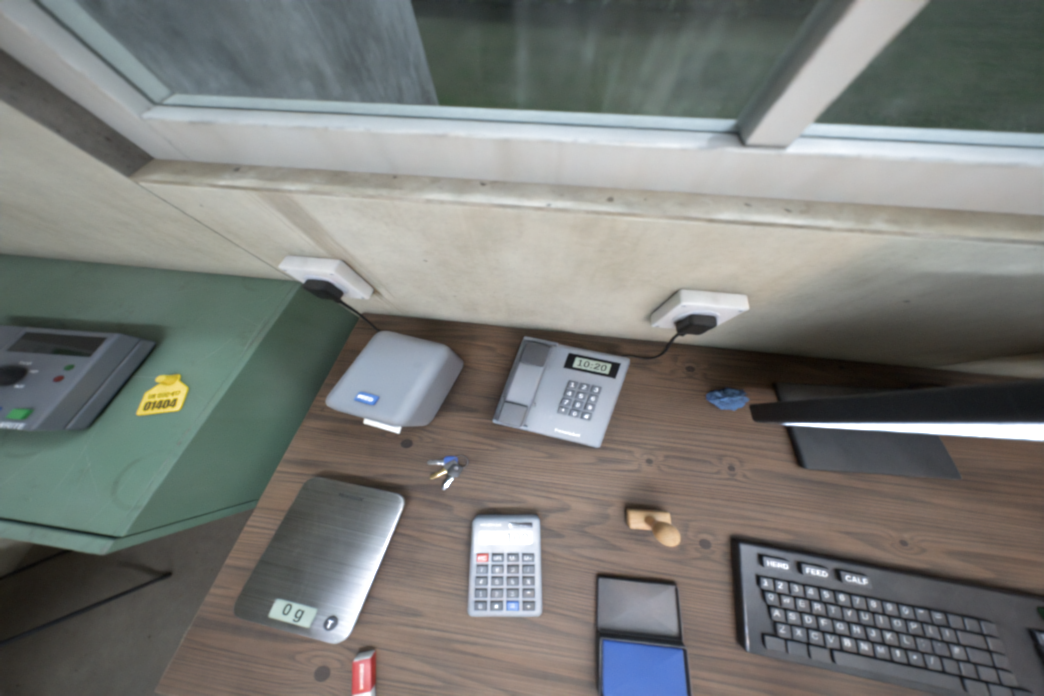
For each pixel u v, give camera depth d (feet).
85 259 1.512
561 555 1.208
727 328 1.396
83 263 1.522
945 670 0.989
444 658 1.066
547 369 1.409
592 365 1.385
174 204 0.945
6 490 1.010
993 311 0.987
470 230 0.895
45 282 1.462
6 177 0.911
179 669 1.061
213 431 1.157
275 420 1.433
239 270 1.412
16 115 0.677
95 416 1.109
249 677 1.049
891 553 1.196
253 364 1.269
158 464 1.044
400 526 1.264
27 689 2.668
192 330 1.314
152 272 1.485
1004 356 1.340
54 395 1.022
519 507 1.292
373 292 1.484
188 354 1.256
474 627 1.105
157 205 0.962
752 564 1.145
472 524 1.216
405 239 0.984
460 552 1.217
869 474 1.337
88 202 0.993
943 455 1.331
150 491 1.002
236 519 3.291
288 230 1.016
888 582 1.113
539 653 1.069
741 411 1.483
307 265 1.148
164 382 1.163
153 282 1.453
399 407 1.103
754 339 1.493
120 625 2.872
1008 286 0.851
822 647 1.021
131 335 1.306
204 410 1.137
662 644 1.040
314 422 1.485
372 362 1.192
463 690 1.026
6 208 1.098
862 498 1.292
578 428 1.369
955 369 1.571
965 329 1.131
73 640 2.824
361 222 0.921
